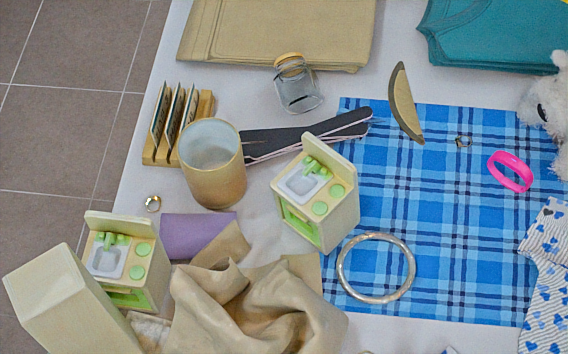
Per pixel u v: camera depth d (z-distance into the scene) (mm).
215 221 1133
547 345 1027
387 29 1305
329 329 986
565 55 1091
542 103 1091
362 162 1185
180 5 1361
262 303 1022
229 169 1089
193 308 970
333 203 1045
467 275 1086
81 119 2258
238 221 1152
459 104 1224
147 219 1014
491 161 1140
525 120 1185
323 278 1099
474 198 1143
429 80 1250
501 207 1133
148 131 1211
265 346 966
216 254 1090
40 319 872
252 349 962
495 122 1203
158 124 1194
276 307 1036
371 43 1259
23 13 2475
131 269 1017
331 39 1263
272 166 1193
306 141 1062
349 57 1241
